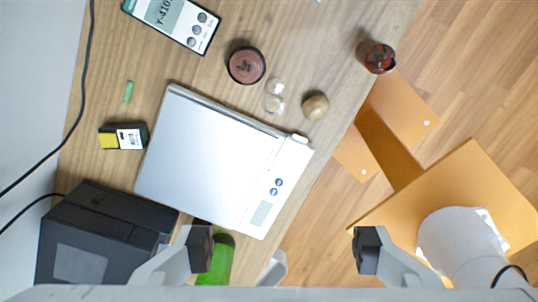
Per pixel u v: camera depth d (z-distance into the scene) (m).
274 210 0.658
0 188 0.512
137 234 0.593
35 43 0.456
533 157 1.495
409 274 0.127
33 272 0.771
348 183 1.581
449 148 1.487
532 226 0.746
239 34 0.544
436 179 0.701
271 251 0.743
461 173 0.693
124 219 0.613
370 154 1.498
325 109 0.550
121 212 0.624
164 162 0.607
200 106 0.558
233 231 0.722
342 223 1.684
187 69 0.571
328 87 0.578
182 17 0.527
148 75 0.578
